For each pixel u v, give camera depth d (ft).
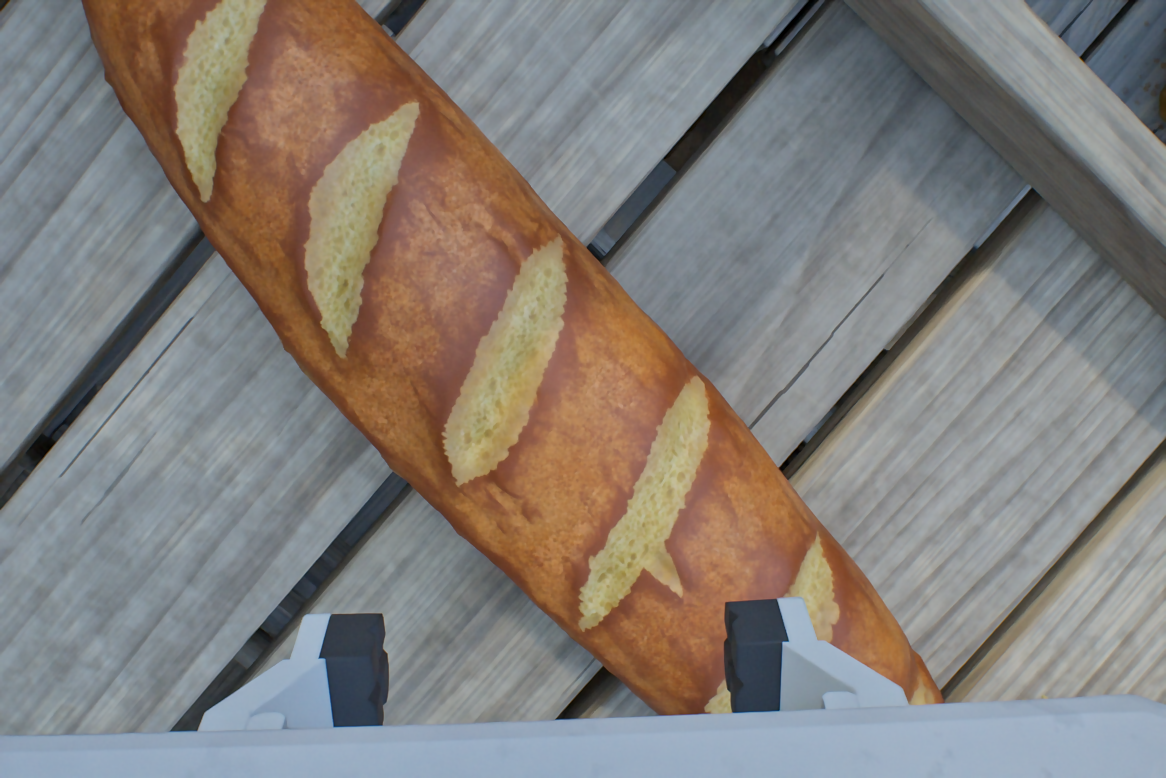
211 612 1.207
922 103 1.190
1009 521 1.250
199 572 1.201
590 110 1.169
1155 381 1.241
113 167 1.147
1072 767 0.607
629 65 1.166
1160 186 1.046
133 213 1.153
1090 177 1.056
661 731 0.641
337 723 0.777
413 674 1.229
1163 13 2.581
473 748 0.633
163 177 1.151
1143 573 1.268
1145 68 2.593
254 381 1.181
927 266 1.211
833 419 1.280
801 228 1.198
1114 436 1.246
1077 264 1.220
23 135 1.137
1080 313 1.227
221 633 1.210
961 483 1.241
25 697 1.205
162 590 1.201
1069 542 1.258
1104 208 1.092
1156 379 1.241
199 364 1.175
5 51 1.127
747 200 1.191
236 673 3.328
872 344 1.217
